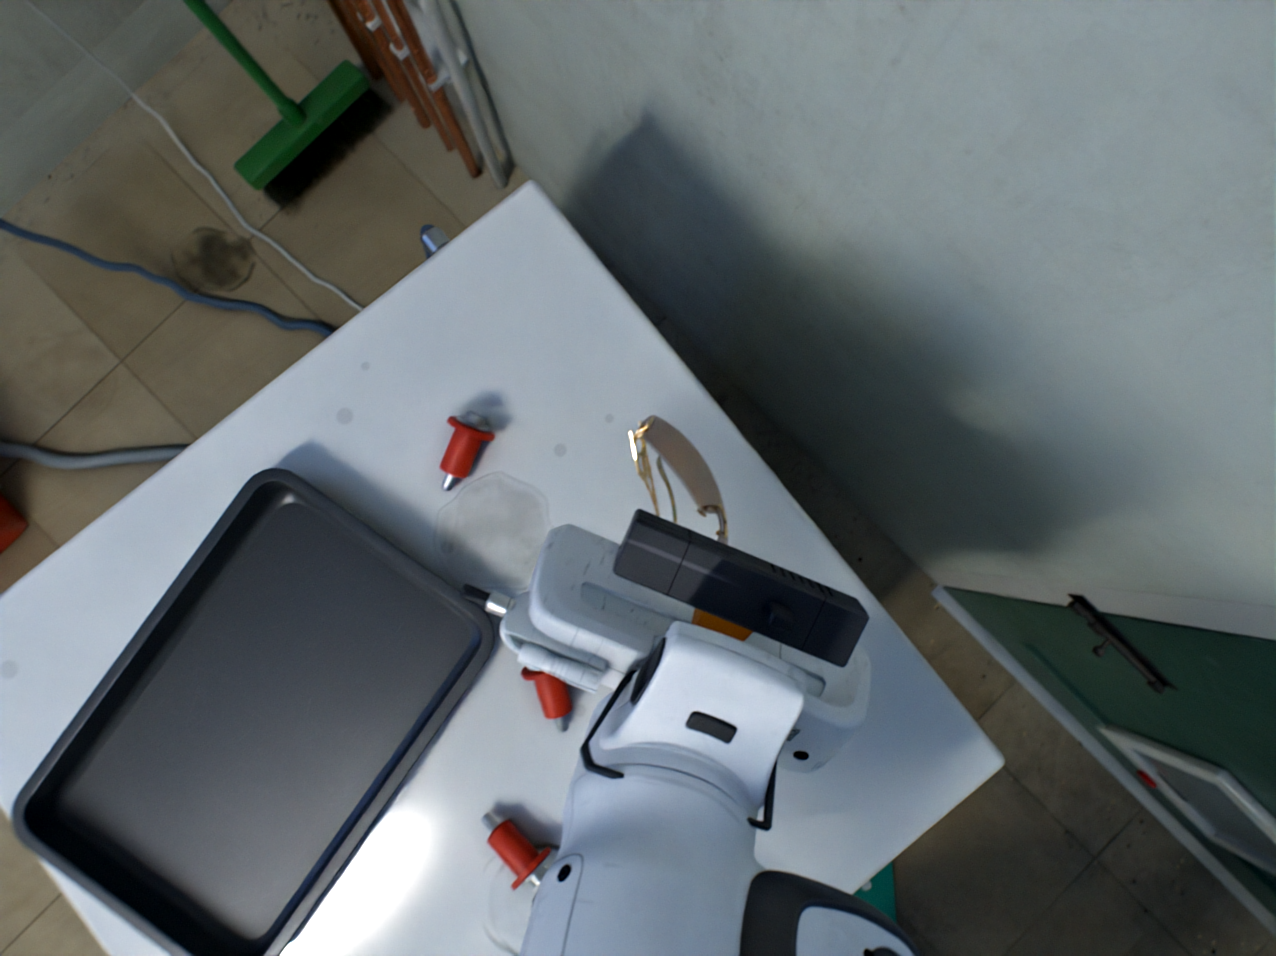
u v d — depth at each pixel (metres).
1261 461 0.514
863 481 1.301
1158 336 0.499
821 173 0.664
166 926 0.565
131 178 1.498
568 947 0.294
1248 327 0.438
